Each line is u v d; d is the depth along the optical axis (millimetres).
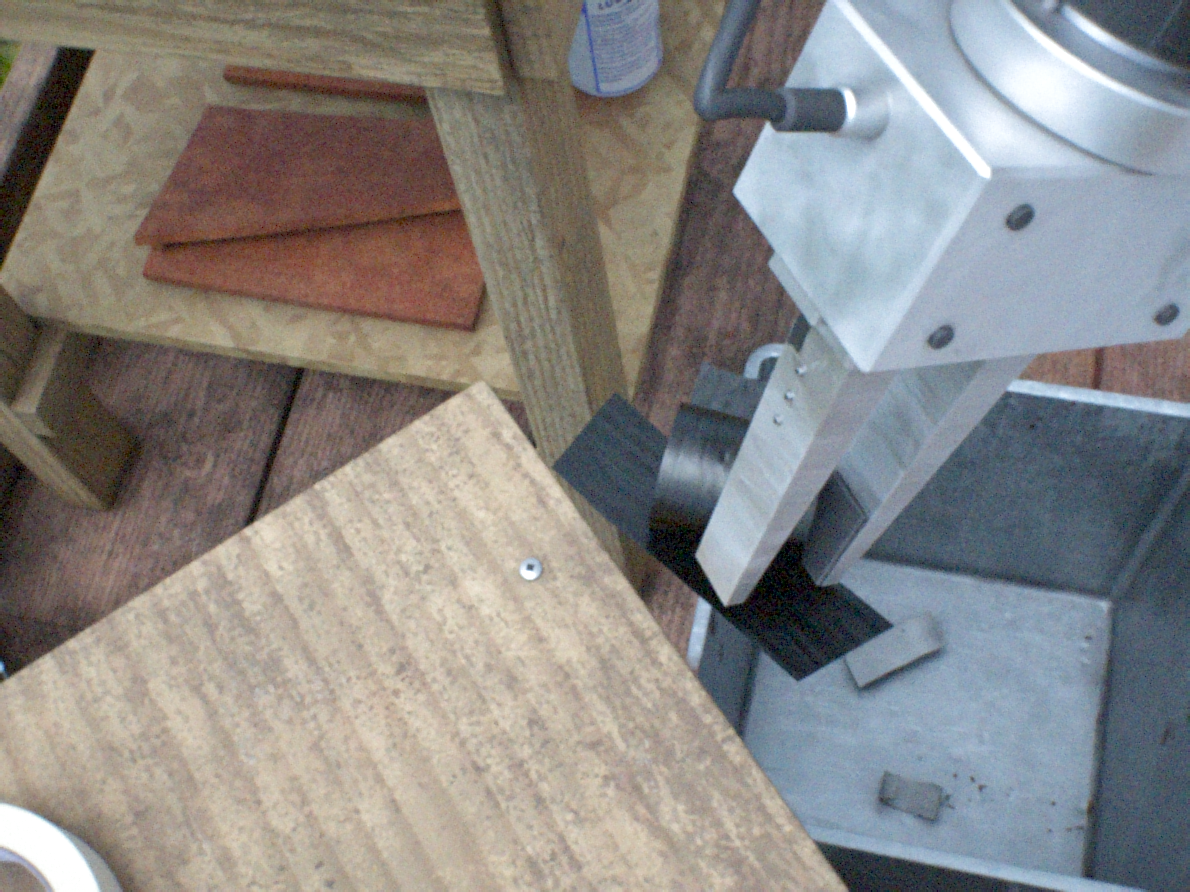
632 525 479
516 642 529
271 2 641
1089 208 326
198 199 1178
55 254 1220
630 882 490
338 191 1171
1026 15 316
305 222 1156
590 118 1214
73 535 1362
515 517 549
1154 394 1297
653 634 524
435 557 546
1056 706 1192
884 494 438
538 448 1021
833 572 461
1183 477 1028
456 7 617
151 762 526
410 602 540
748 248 1404
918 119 314
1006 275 332
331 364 1152
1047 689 1198
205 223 1159
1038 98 317
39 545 1362
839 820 1175
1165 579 1054
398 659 531
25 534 1368
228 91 1269
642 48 1182
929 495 1139
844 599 466
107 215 1230
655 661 520
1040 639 1215
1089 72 309
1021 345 358
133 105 1275
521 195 750
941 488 1125
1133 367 1309
